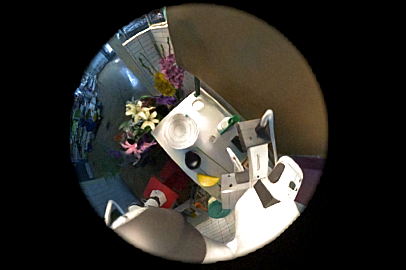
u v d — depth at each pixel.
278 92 0.075
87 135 1.075
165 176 1.286
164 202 0.620
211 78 0.172
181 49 0.140
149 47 0.362
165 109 0.835
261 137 0.093
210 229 0.507
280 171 0.063
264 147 0.090
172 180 0.957
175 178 1.060
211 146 0.518
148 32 0.218
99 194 0.418
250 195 0.077
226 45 0.076
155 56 0.485
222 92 0.186
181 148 0.478
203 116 0.544
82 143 0.909
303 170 0.082
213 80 0.173
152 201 0.476
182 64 0.199
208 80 0.187
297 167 0.052
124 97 1.527
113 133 1.404
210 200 0.714
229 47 0.077
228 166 0.501
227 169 0.498
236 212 0.073
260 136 0.094
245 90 0.128
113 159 0.499
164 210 0.051
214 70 0.144
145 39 0.265
